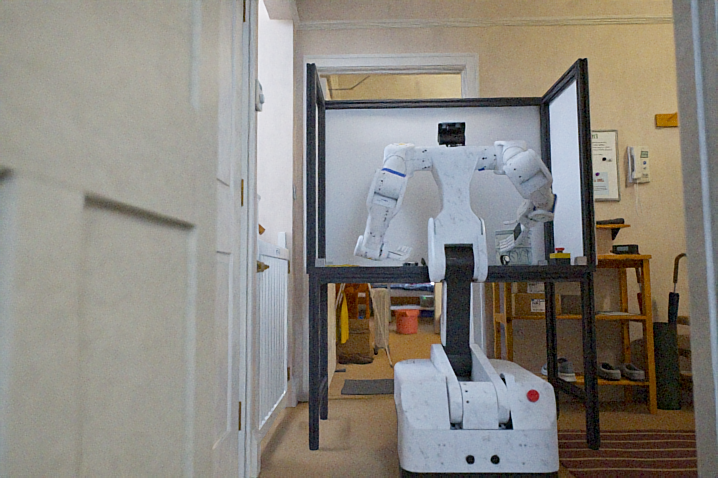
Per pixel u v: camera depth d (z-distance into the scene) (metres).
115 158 0.531
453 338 2.080
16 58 0.381
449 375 1.802
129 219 0.591
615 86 3.152
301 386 3.050
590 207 2.211
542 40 3.184
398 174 1.899
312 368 2.208
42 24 0.413
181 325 0.753
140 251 0.619
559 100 2.598
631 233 3.079
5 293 0.375
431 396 1.708
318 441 2.182
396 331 6.650
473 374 2.057
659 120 3.110
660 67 3.155
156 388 0.662
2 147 0.366
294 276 3.063
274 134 3.030
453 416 1.674
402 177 1.888
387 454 2.119
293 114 3.077
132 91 0.571
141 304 0.620
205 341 0.820
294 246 3.074
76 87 0.460
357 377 3.743
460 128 2.201
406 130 2.797
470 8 3.210
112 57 0.526
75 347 0.456
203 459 0.805
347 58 3.187
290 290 2.957
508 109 2.790
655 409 2.699
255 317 1.985
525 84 3.165
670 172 3.103
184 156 0.733
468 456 1.634
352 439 2.317
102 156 0.505
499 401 1.668
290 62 3.063
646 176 3.082
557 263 2.251
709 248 0.915
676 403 2.784
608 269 3.066
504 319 2.806
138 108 0.586
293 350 2.996
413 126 2.797
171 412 0.712
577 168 2.381
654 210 3.087
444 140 2.164
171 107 0.685
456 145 2.157
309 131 2.272
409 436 1.660
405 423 1.674
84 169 0.472
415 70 3.227
